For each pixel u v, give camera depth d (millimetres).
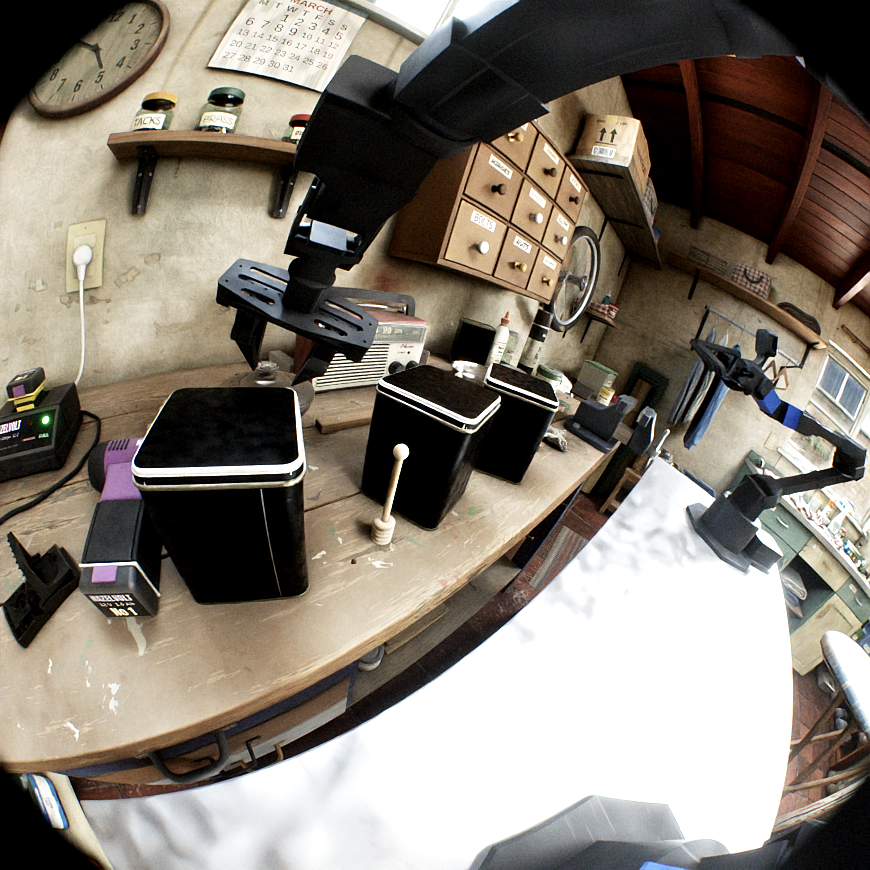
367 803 93
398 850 66
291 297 211
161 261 319
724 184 810
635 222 1061
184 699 105
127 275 283
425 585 253
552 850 62
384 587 240
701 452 1696
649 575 327
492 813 96
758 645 220
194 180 271
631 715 163
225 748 139
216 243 375
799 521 860
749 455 1405
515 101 57
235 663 144
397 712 155
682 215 1319
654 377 1836
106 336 303
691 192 1088
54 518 136
